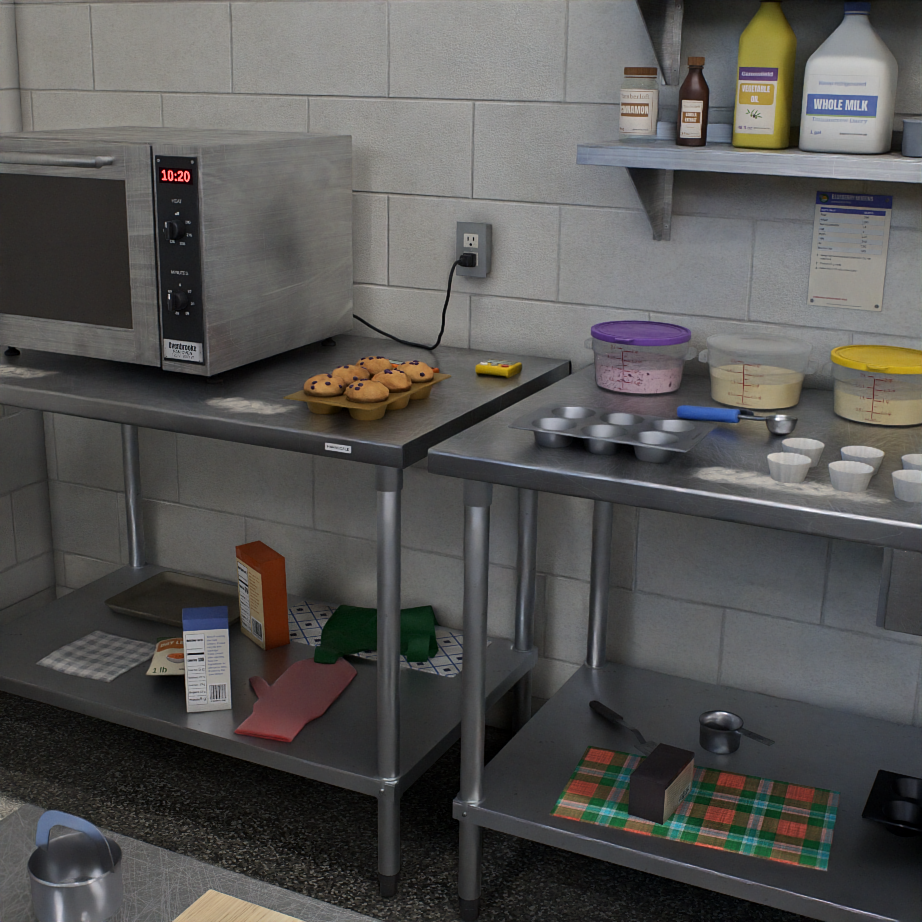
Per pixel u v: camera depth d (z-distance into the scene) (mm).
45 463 3555
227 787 2837
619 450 2118
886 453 2148
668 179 2609
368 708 2663
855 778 2424
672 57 2545
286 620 2925
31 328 2628
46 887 991
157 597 3190
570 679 2804
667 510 1972
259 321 2583
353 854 2604
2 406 3383
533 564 2877
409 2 2761
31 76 3253
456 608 3088
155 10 3044
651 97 2415
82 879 1060
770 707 2693
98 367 2657
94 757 2948
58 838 1047
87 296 2598
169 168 2378
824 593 2682
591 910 2441
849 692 2711
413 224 2887
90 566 3580
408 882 2517
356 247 2965
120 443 3422
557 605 2966
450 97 2774
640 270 2685
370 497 3117
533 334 2826
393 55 2807
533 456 2098
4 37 3211
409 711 2654
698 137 2375
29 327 2630
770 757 2496
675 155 2311
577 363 2797
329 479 3156
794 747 2534
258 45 2946
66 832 1125
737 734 2499
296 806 2770
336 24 2848
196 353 2454
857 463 1983
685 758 2328
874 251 2470
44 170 2513
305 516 3215
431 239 2877
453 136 2793
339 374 2390
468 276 2809
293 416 2312
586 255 2728
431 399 2445
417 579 3116
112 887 1012
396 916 2415
